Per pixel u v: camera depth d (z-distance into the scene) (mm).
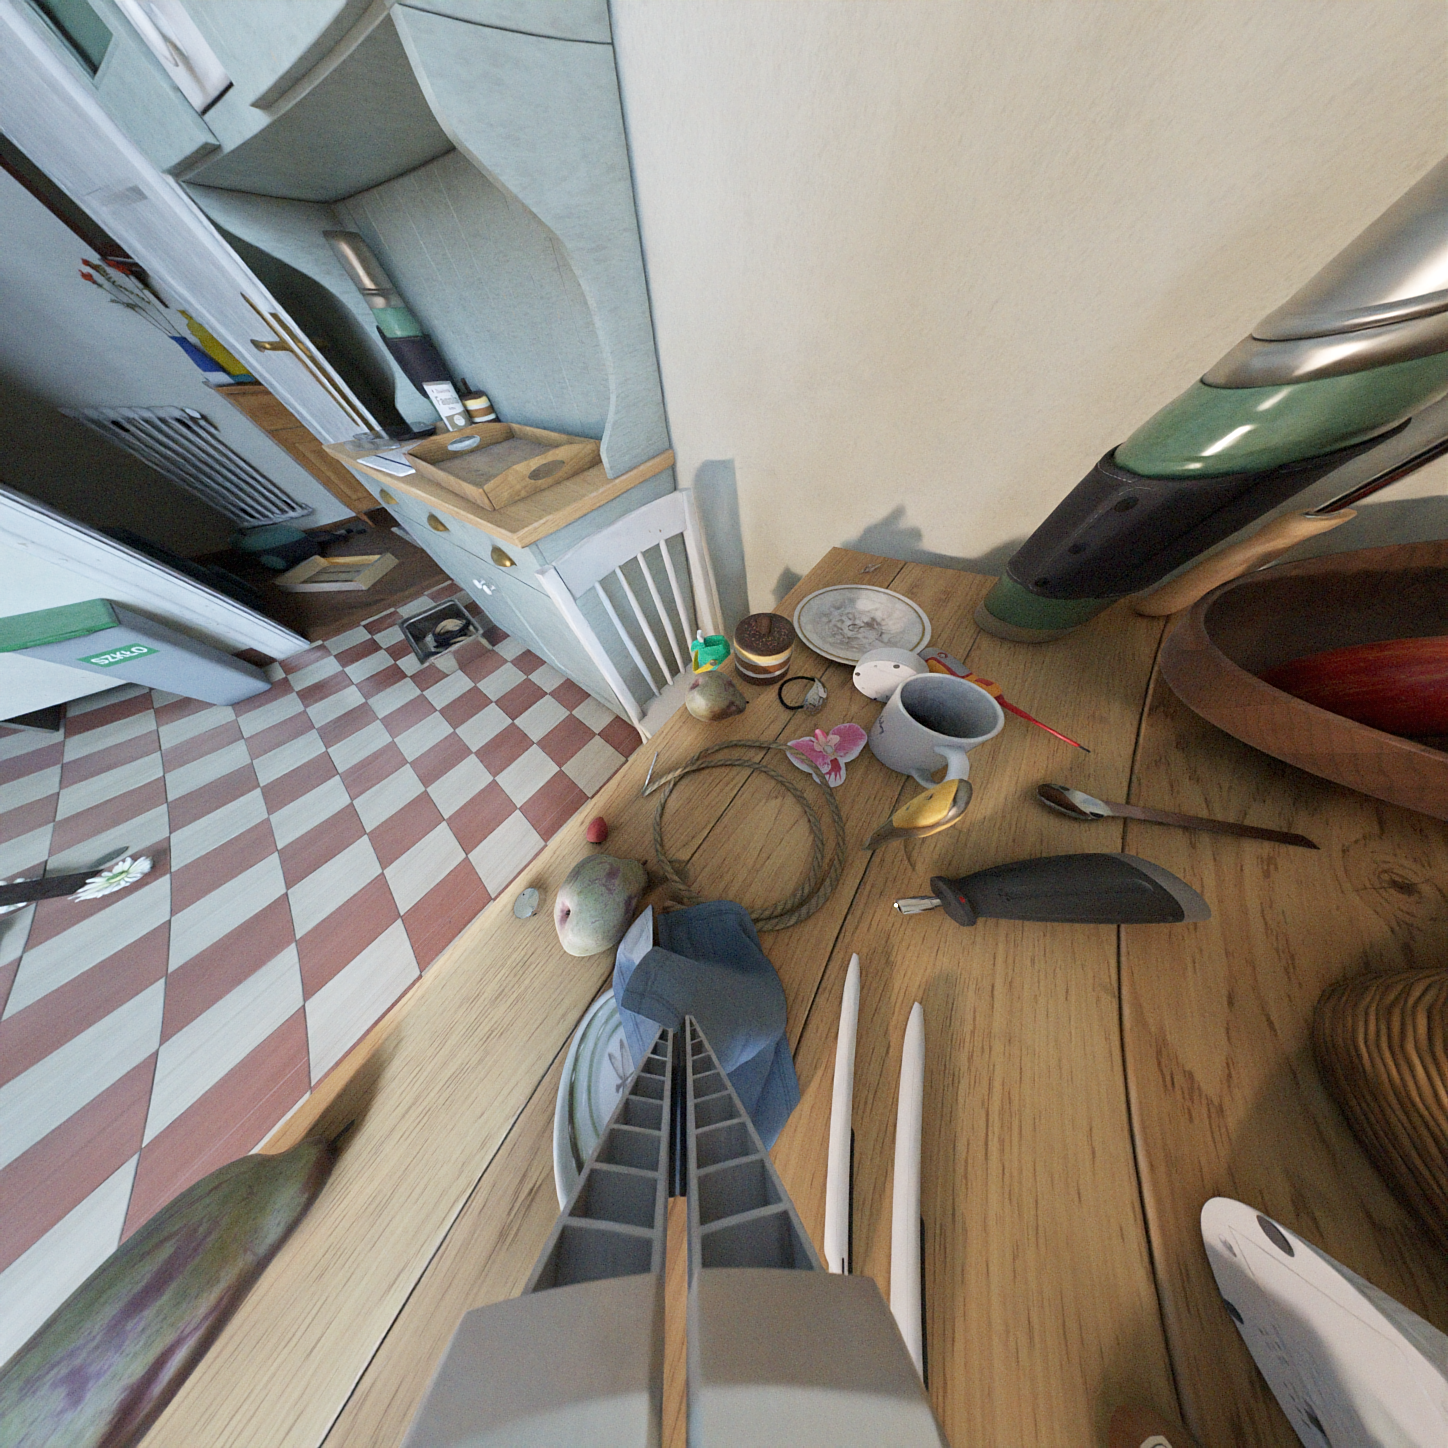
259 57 523
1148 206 363
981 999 254
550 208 492
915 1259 204
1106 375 410
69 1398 205
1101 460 341
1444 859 293
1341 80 325
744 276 532
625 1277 53
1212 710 317
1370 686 310
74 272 2407
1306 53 326
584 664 1052
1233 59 333
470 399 1067
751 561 879
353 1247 243
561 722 1408
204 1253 223
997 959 265
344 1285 238
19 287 2359
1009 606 423
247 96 580
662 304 626
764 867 317
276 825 1295
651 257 599
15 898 1237
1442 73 317
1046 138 371
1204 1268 210
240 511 2845
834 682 443
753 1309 50
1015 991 255
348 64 471
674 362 672
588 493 673
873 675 387
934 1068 239
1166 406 316
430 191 790
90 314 2451
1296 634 375
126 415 2518
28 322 2389
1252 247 356
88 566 1580
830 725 403
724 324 581
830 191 447
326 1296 238
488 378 1051
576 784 1213
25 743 1739
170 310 2554
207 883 1201
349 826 1245
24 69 975
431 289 971
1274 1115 232
